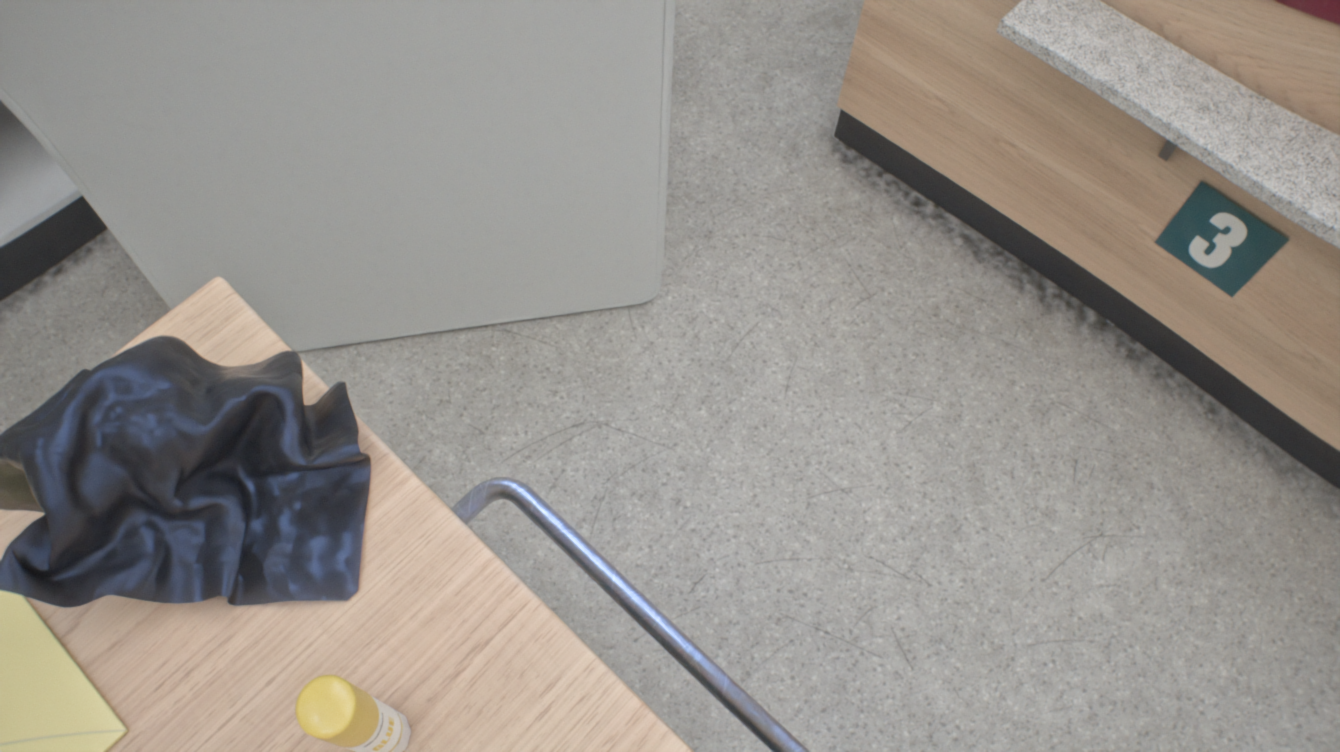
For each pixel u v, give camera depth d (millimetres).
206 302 533
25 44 910
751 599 1357
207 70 989
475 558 460
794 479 1459
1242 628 1353
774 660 1313
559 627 444
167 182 1127
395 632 440
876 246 1709
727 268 1670
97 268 1622
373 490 477
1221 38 1124
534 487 1435
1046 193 1527
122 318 1568
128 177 1102
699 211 1737
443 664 433
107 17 899
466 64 1066
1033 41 1163
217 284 540
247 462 460
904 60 1559
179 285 1313
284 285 1367
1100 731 1271
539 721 422
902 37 1527
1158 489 1472
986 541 1417
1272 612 1367
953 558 1401
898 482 1463
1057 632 1346
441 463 1451
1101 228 1489
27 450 383
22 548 389
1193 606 1370
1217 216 1300
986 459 1490
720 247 1695
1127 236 1460
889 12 1511
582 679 432
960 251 1711
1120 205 1430
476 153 1200
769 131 1852
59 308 1574
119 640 430
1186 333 1496
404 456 1455
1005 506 1448
